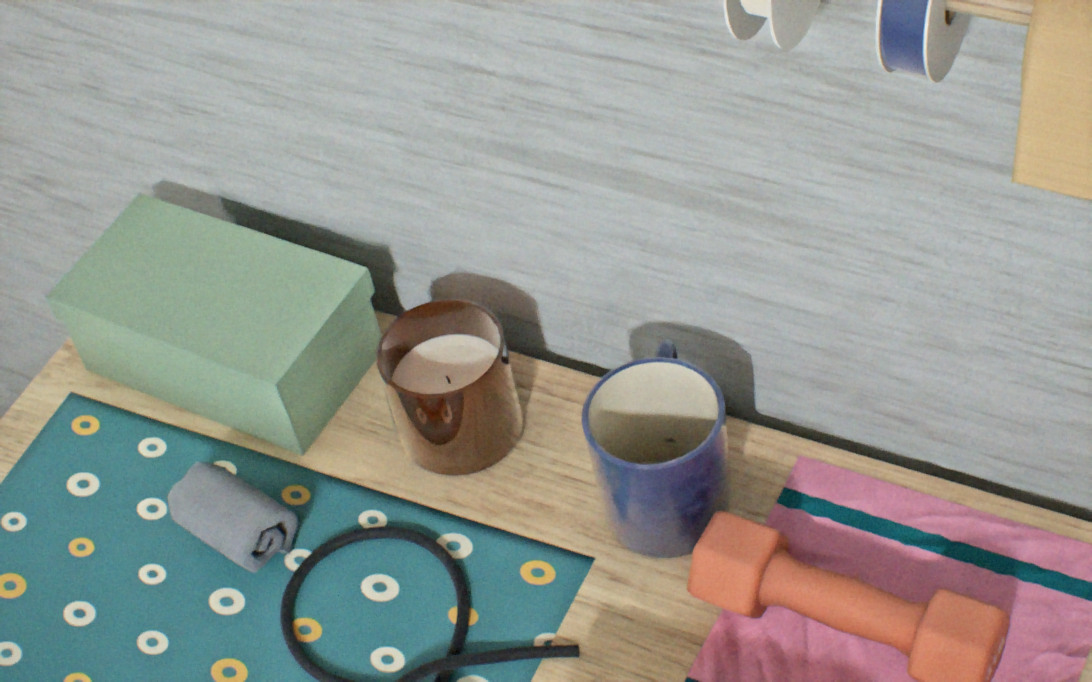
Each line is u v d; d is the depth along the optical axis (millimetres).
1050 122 747
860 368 1079
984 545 1048
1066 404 1016
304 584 1093
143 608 1095
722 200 1032
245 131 1204
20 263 1494
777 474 1106
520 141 1078
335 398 1181
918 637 957
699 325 1122
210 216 1224
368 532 1106
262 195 1248
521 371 1191
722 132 993
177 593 1100
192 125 1228
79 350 1228
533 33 1007
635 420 1091
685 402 1077
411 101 1100
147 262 1201
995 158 913
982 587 1028
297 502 1139
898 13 753
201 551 1121
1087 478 1052
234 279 1178
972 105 895
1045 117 747
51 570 1125
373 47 1080
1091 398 1003
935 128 918
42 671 1071
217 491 1096
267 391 1120
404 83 1091
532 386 1181
